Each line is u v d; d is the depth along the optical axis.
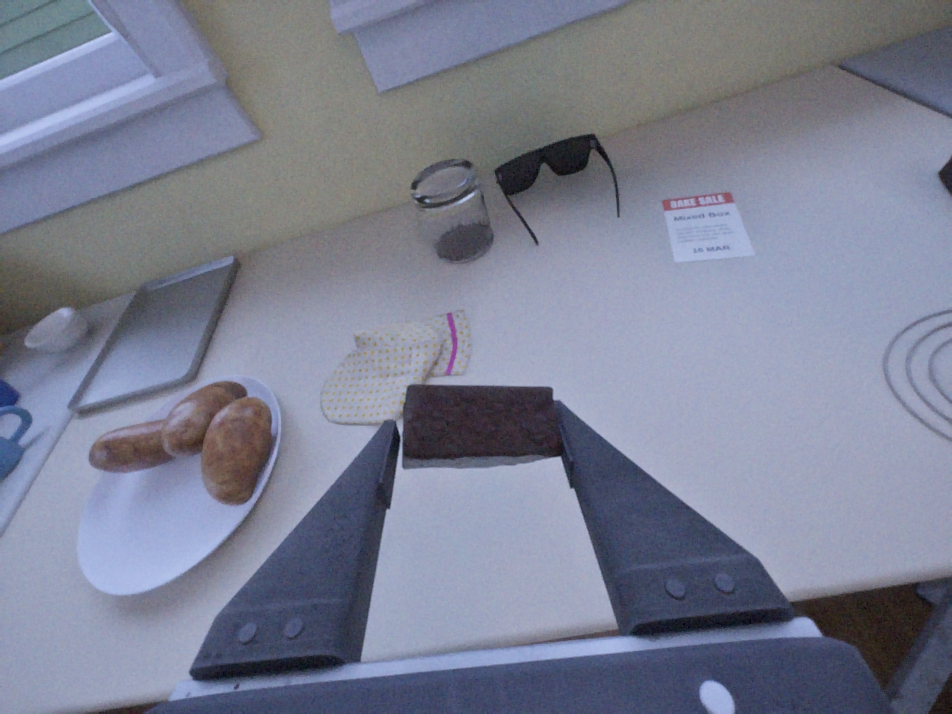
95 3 0.416
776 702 0.071
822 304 0.349
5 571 0.416
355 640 0.100
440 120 0.563
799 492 0.272
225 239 0.670
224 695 0.083
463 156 0.609
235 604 0.102
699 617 0.088
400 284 0.524
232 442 0.360
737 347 0.346
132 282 0.715
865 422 0.286
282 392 0.463
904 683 0.589
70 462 0.490
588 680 0.077
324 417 0.424
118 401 0.531
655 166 0.529
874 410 0.289
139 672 0.318
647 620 0.088
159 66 0.466
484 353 0.418
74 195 0.567
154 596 0.354
